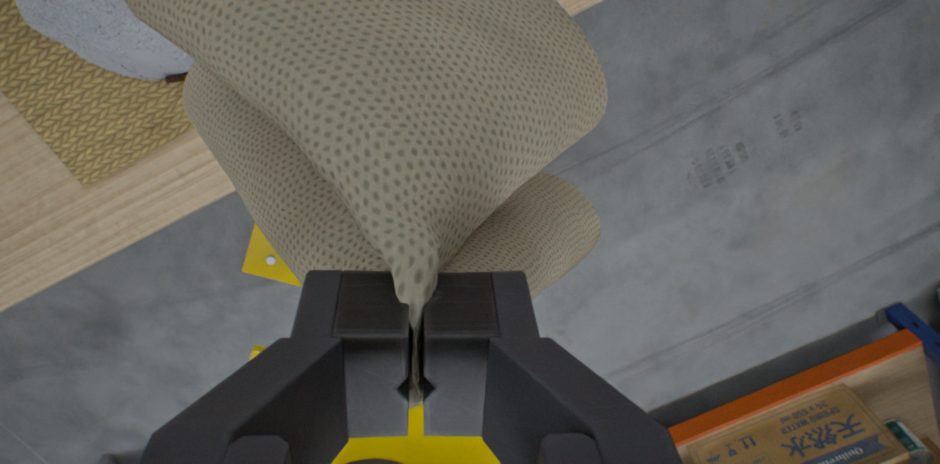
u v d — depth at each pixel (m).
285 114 0.102
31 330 1.491
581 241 0.202
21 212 0.464
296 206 0.144
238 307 1.514
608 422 0.073
